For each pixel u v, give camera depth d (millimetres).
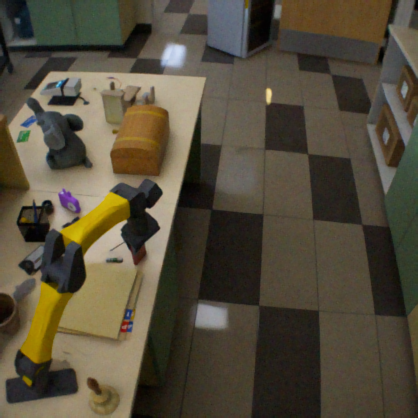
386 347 1859
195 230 2348
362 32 3568
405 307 1897
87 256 1309
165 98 1932
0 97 3326
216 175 2656
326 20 3557
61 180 1546
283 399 1703
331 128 3036
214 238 2311
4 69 3367
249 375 1782
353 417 1634
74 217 1420
